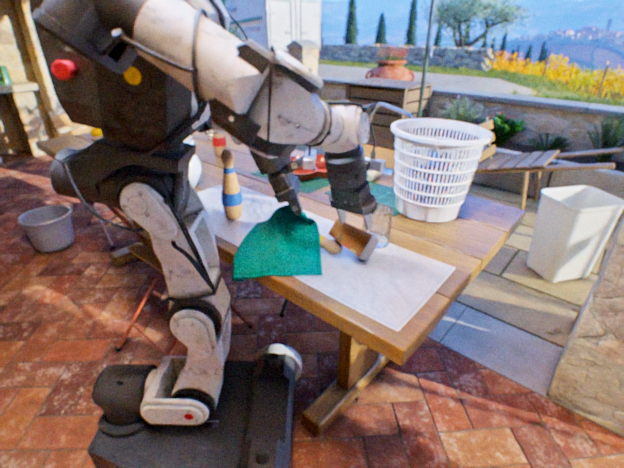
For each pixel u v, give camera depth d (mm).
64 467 1223
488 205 1296
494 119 3717
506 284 2161
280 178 910
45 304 1990
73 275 2235
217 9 654
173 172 767
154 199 775
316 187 1437
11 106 4413
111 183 789
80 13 446
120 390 1113
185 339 945
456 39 19161
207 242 968
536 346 1724
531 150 3542
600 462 1236
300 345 1737
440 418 1400
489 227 1147
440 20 17646
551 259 2120
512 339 1766
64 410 1417
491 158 3256
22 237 2652
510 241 2613
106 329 1822
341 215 922
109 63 503
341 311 799
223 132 1017
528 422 1378
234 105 460
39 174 3884
